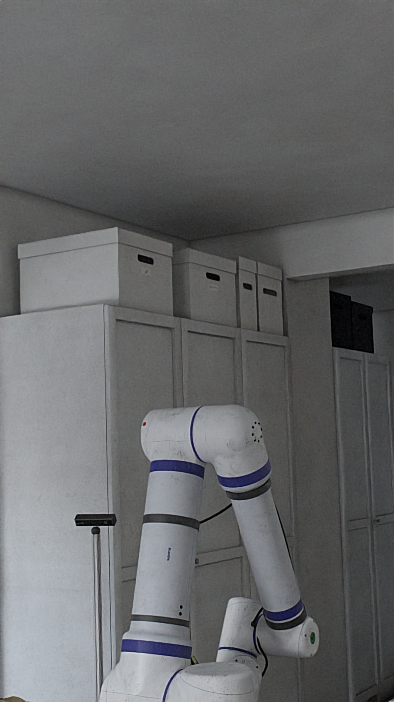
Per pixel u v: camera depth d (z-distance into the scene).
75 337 3.821
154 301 4.074
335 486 5.356
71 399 3.809
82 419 3.773
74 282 3.983
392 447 6.039
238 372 4.537
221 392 4.419
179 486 2.302
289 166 4.040
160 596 2.220
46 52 2.832
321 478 5.219
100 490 3.703
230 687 2.052
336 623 5.225
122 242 3.904
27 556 3.870
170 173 4.086
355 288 6.337
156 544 2.263
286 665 4.713
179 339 4.145
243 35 2.759
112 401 3.723
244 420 2.281
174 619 2.211
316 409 5.238
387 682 5.677
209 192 4.402
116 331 3.801
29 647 3.832
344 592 5.332
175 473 2.311
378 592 5.675
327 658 5.102
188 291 4.318
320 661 5.033
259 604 2.576
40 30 2.686
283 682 4.674
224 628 2.561
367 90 3.213
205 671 2.102
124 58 2.892
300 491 5.003
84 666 3.684
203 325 4.316
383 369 6.053
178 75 3.035
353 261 4.876
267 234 5.146
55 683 3.751
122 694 2.162
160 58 2.901
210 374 4.353
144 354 3.944
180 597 2.234
